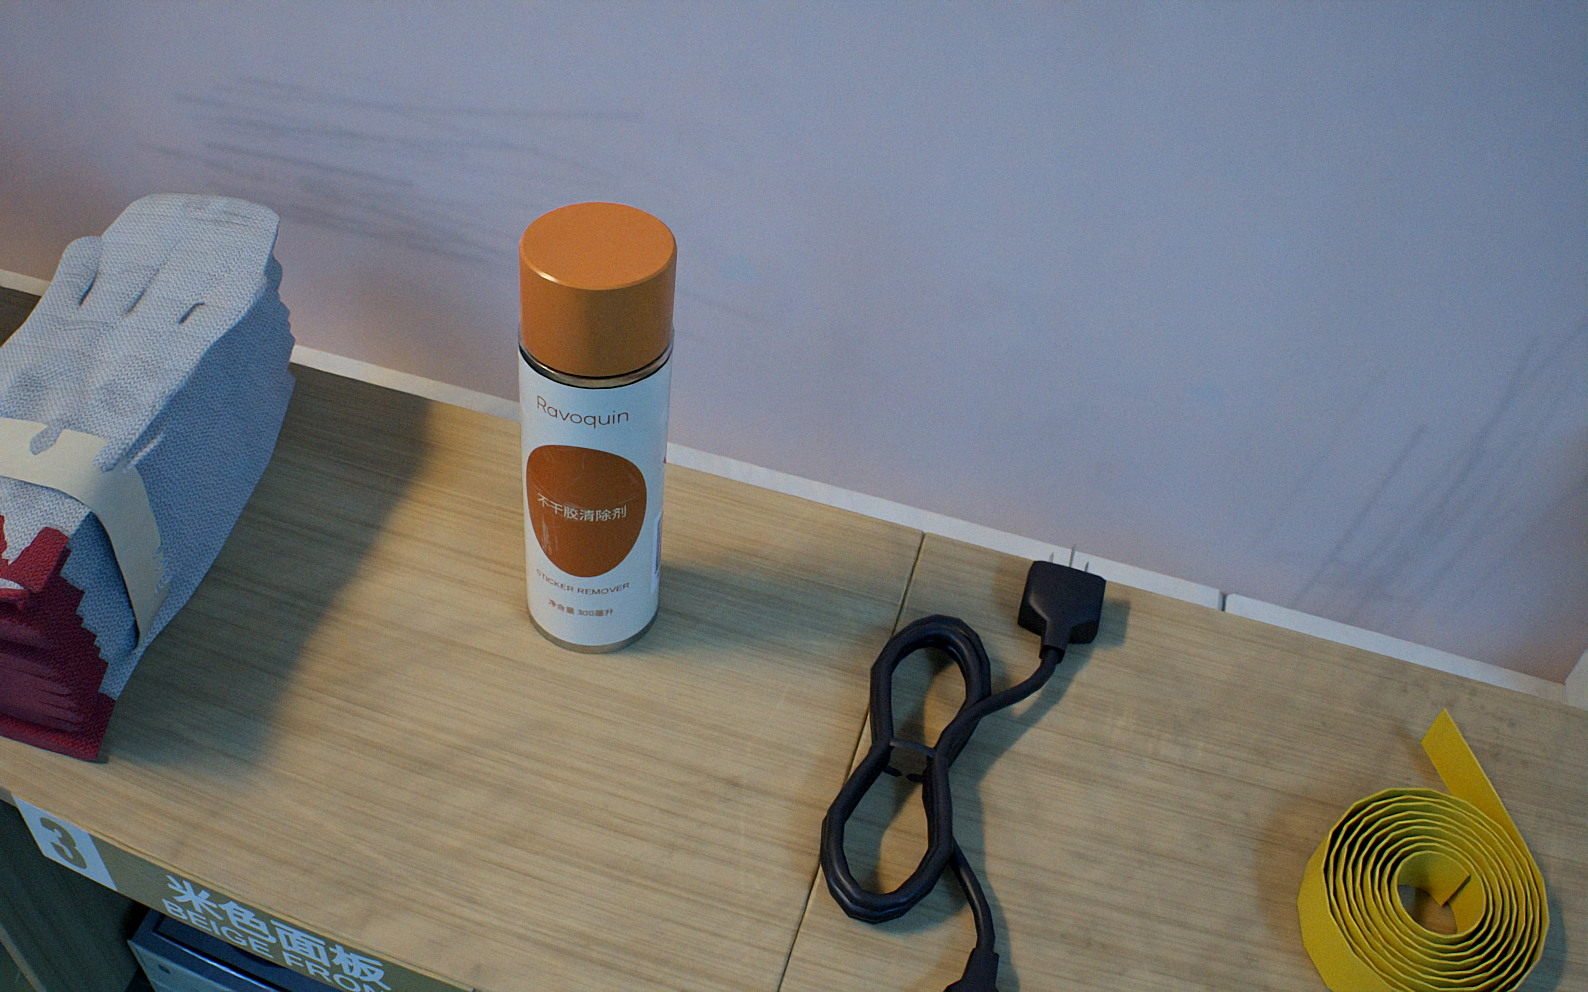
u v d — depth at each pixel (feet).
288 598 1.877
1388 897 1.604
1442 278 1.800
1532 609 2.120
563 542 1.729
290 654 1.810
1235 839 1.748
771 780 1.754
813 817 1.721
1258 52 1.675
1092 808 1.767
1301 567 2.206
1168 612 2.022
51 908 2.217
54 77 2.217
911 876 1.615
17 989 2.487
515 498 2.056
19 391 1.660
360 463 2.075
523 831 1.663
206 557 1.889
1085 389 2.100
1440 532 2.079
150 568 1.722
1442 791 1.826
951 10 1.760
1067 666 1.932
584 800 1.704
